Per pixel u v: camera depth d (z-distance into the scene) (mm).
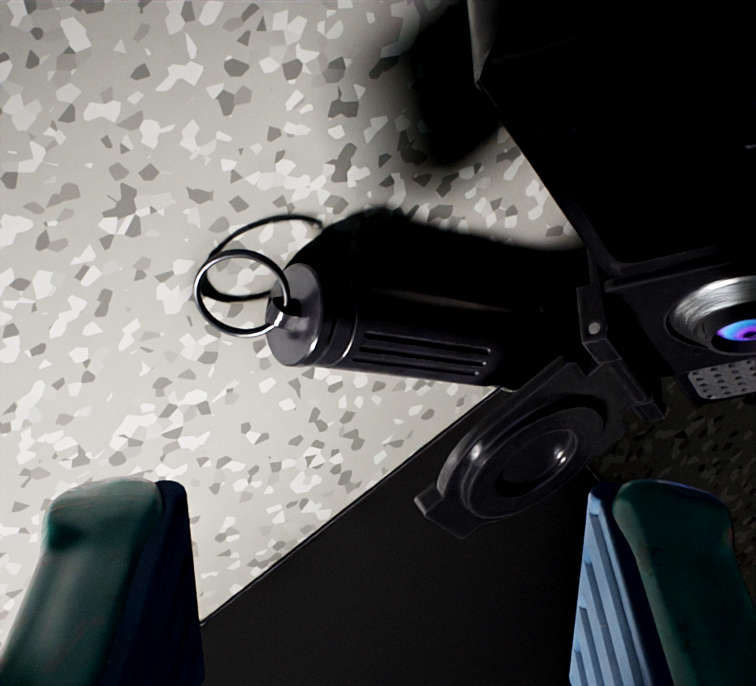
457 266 189
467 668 189
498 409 165
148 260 163
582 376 167
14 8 133
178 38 145
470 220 184
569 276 202
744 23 115
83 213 154
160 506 119
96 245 158
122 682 99
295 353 169
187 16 143
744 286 160
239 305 175
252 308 176
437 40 161
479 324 182
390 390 200
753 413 254
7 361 163
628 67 121
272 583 212
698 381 192
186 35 145
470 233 186
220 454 192
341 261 178
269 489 202
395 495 210
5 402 167
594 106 127
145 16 141
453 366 182
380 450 208
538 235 193
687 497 119
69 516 116
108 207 155
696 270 157
